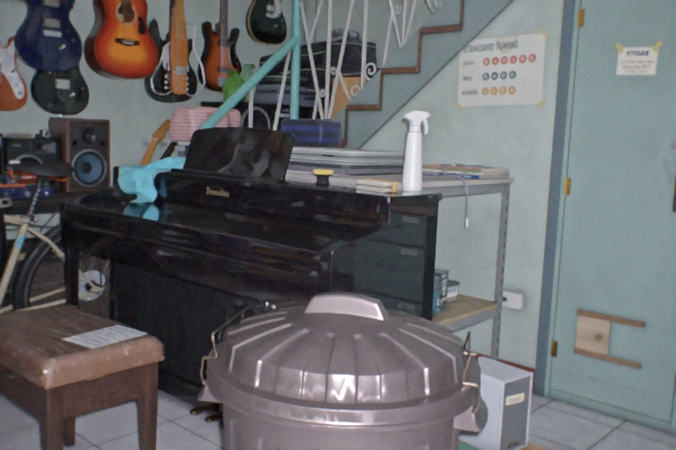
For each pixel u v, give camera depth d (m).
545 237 2.948
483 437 1.838
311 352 1.179
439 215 3.315
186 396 2.734
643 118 2.652
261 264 1.930
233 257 2.005
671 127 2.587
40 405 1.797
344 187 2.130
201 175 2.447
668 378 2.658
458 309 2.726
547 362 2.989
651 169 2.645
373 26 4.622
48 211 3.286
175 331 2.775
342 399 1.125
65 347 1.865
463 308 2.745
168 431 2.517
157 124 4.235
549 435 2.608
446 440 1.242
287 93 4.440
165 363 2.840
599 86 2.756
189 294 2.692
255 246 1.934
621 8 2.678
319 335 1.230
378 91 3.484
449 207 3.274
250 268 1.952
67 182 3.576
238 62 4.475
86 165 3.665
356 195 1.960
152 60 3.911
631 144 2.689
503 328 3.126
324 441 1.136
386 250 1.900
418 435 1.172
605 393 2.828
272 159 2.289
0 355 1.914
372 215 1.941
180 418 2.634
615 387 2.799
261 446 1.190
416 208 1.983
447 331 1.397
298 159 2.822
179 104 4.336
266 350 1.204
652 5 2.601
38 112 3.688
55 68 3.416
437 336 1.316
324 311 1.336
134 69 3.831
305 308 1.347
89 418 2.603
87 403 1.849
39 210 3.254
